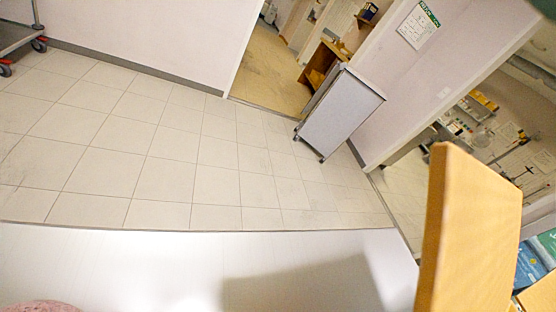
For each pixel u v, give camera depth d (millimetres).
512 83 3788
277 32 6166
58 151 860
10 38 931
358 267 250
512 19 1278
